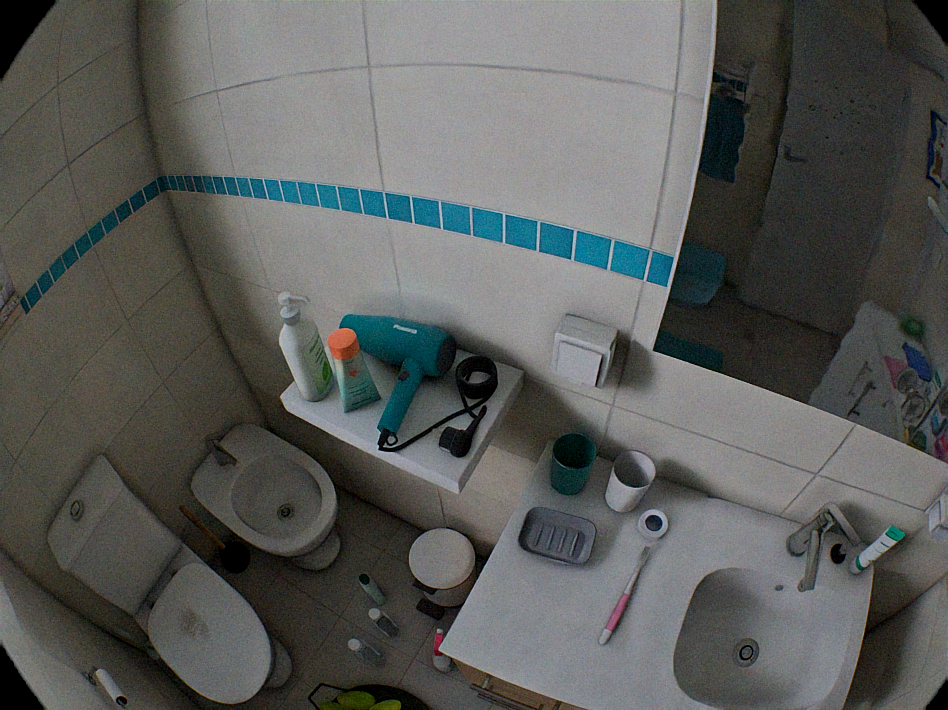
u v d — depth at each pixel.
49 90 0.415
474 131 0.537
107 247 0.839
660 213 0.500
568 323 0.652
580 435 0.775
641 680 0.553
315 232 0.802
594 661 0.586
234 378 1.442
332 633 1.336
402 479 1.372
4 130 0.306
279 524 1.357
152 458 1.155
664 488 0.798
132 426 1.060
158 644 0.844
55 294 0.709
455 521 1.411
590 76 0.425
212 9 0.513
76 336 0.810
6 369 0.572
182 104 0.715
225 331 1.312
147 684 0.824
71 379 0.815
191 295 1.174
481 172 0.575
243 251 0.961
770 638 0.657
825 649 0.559
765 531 0.710
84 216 0.732
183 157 0.833
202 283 1.182
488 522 1.299
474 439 0.694
